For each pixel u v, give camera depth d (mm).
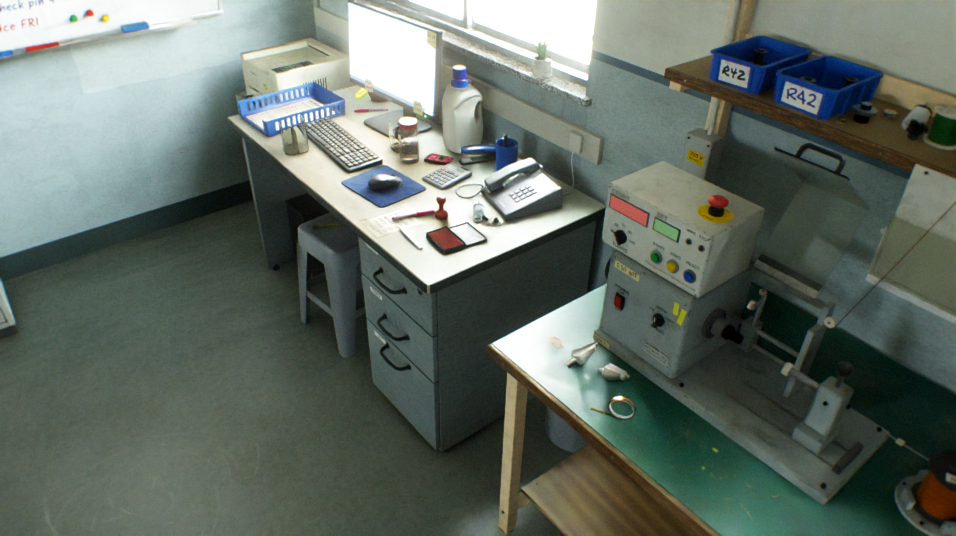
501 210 2108
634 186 1446
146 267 3147
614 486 2057
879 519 1250
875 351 1633
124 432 2348
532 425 2414
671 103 1879
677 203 1390
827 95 1281
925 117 1273
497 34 2492
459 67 2316
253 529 2054
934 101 1323
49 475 2190
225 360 2653
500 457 2297
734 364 1550
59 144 2929
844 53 1463
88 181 3080
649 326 1495
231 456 2276
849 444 1361
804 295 1386
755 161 1736
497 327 2136
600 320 1715
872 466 1351
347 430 2380
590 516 1971
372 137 2565
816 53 1512
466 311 2002
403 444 2335
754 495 1294
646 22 1848
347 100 2858
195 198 3452
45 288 3004
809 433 1330
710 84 1451
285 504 2129
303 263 2648
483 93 2496
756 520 1249
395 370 2279
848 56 1459
